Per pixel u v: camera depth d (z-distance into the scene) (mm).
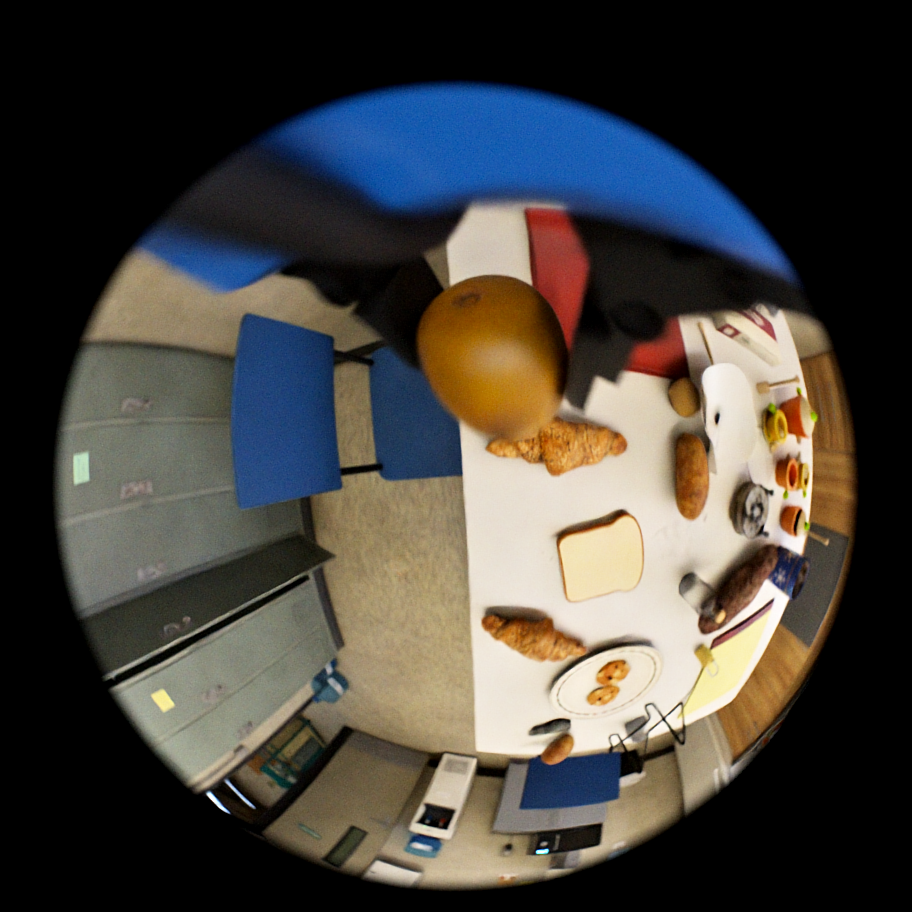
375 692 1472
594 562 275
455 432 604
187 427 583
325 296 54
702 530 236
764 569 153
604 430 240
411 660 1307
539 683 327
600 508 278
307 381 452
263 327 334
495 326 52
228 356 725
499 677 344
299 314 649
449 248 280
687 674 244
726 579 221
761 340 123
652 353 226
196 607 467
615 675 276
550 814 531
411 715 1420
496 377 58
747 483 194
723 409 192
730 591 190
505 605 326
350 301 54
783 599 148
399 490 1172
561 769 434
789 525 138
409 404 626
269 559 917
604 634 291
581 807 504
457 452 608
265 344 347
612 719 295
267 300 502
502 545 317
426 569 1187
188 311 326
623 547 263
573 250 228
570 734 314
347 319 774
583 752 1083
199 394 617
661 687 263
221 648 600
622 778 665
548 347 56
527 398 65
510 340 53
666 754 740
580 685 303
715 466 198
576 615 300
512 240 254
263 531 984
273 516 1054
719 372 167
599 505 278
